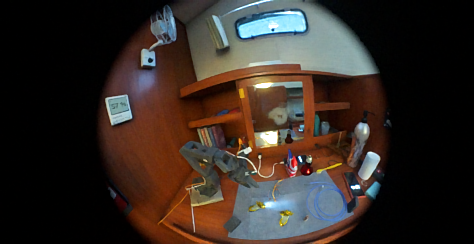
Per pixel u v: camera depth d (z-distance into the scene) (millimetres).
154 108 309
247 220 229
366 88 211
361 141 209
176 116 462
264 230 184
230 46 462
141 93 231
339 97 461
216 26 298
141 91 229
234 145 683
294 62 419
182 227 188
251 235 175
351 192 162
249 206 284
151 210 181
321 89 589
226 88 674
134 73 177
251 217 239
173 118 438
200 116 723
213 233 184
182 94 469
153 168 269
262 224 206
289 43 360
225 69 566
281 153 551
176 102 462
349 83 326
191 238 155
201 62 567
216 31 325
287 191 309
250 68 393
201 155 270
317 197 229
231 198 332
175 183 368
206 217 245
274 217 221
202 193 329
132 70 165
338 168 300
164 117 373
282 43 374
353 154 250
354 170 236
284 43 370
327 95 594
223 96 724
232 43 447
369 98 208
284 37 347
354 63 241
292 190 306
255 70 394
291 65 358
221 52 498
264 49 428
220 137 639
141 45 161
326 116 660
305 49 347
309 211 195
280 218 211
